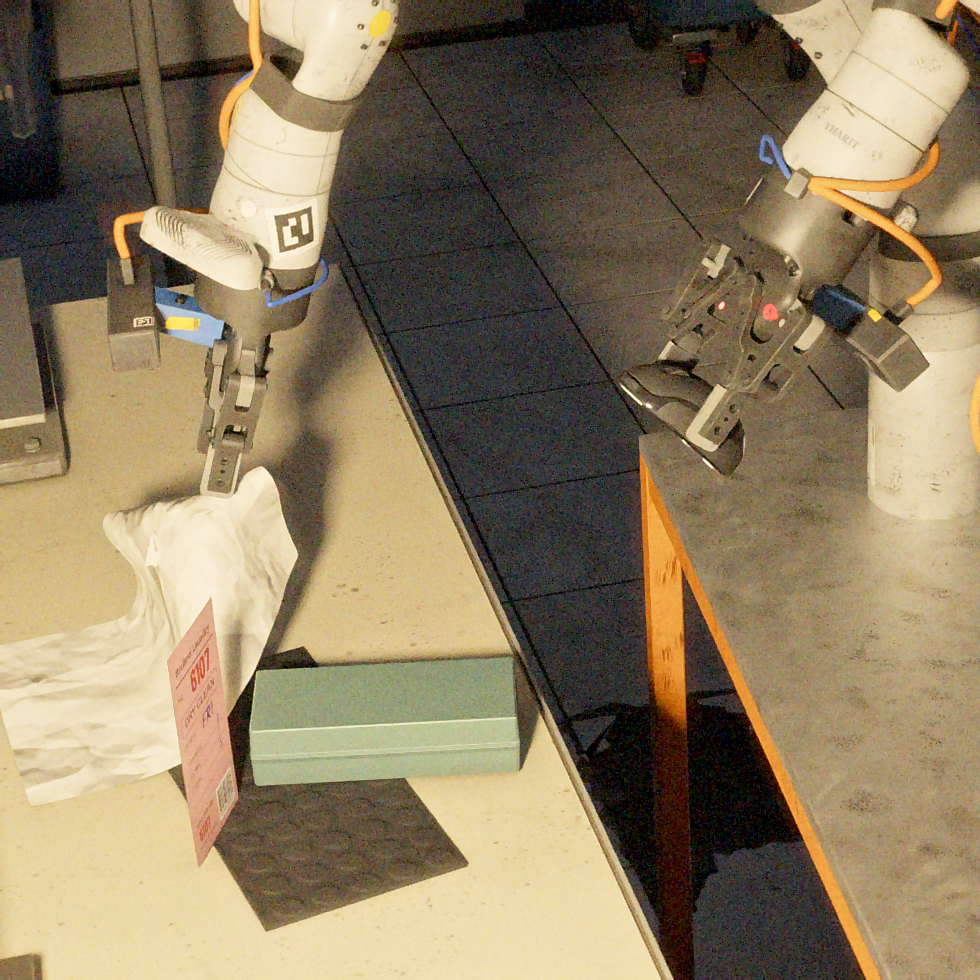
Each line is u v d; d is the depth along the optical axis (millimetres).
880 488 1880
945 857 1498
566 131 5265
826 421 2025
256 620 1643
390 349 4332
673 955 2249
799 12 1703
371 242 4778
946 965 1409
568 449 3949
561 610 3506
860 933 1460
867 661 1698
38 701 1691
